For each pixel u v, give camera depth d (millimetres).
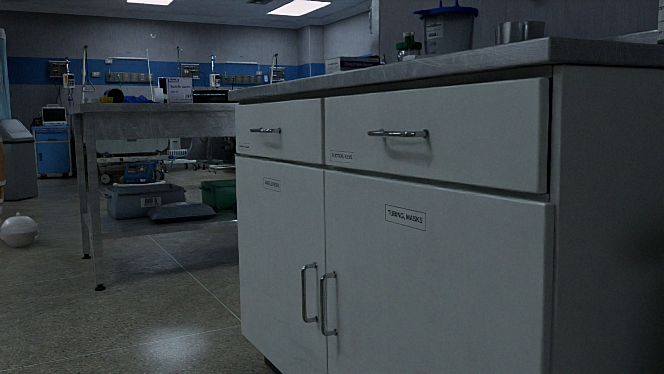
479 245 819
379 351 1084
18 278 2940
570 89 705
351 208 1142
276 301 1543
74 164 9117
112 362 1887
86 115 2603
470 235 834
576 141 718
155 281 2841
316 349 1336
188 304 2474
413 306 975
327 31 10240
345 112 1137
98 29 9101
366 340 1125
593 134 732
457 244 862
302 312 1302
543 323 726
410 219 964
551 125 716
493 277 798
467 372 861
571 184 721
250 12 9585
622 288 789
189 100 2896
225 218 3053
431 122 897
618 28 1198
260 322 1668
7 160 5875
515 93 739
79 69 9025
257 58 10383
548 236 715
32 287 2773
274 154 1484
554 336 734
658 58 767
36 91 8772
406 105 953
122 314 2359
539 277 724
